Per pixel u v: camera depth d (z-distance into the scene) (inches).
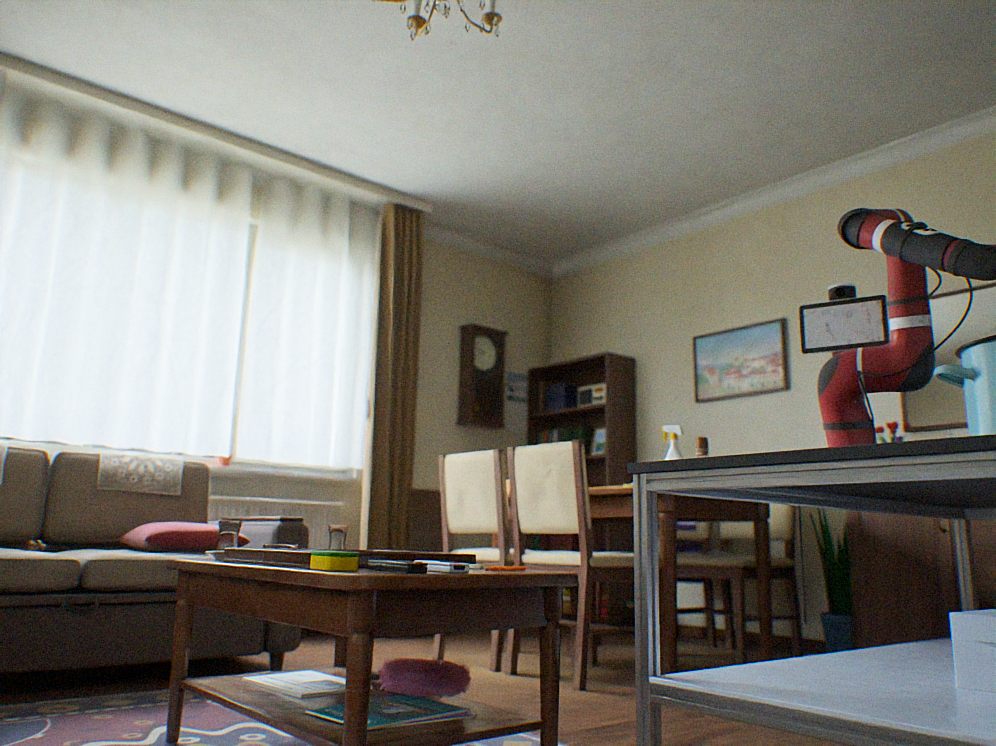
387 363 184.64
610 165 175.72
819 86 143.89
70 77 146.75
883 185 166.24
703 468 68.82
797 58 135.86
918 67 137.55
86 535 130.13
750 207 189.95
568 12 125.53
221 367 166.09
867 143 163.57
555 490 124.69
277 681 78.81
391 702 69.96
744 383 183.55
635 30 129.51
